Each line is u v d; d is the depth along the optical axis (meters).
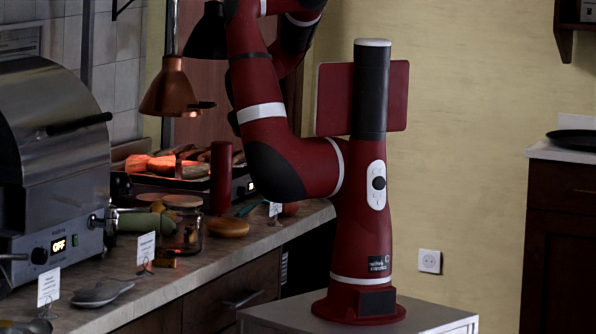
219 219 3.935
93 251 3.576
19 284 3.295
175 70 4.290
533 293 5.329
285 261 4.517
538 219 5.305
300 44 3.830
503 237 5.857
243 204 4.293
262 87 3.498
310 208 4.281
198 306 3.656
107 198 3.573
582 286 5.272
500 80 5.821
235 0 3.551
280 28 3.816
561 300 5.302
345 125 3.523
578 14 5.675
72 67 4.406
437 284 5.965
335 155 3.526
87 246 3.549
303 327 3.441
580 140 5.484
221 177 3.987
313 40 6.088
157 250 3.578
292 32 3.769
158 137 4.938
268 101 3.491
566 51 5.610
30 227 3.276
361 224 3.513
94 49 4.512
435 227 5.953
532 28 5.764
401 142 5.981
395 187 6.002
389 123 3.596
